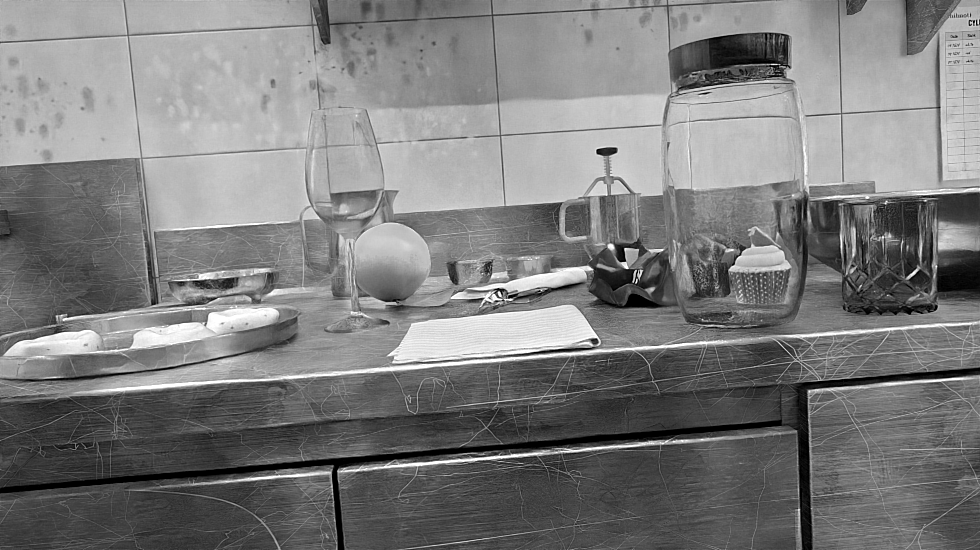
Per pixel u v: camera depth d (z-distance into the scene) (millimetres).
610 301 809
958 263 716
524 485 579
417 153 1247
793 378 584
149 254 1223
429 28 1230
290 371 575
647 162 1271
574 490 582
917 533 603
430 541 579
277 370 582
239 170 1231
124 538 564
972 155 1295
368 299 1046
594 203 1090
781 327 617
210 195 1232
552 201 1267
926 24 1218
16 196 1189
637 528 588
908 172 1300
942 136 1289
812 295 787
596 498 584
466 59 1238
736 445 587
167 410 557
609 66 1253
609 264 858
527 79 1247
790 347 582
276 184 1237
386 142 1242
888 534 601
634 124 1264
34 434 552
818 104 1280
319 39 1221
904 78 1285
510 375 570
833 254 793
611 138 1264
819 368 584
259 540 571
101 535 563
